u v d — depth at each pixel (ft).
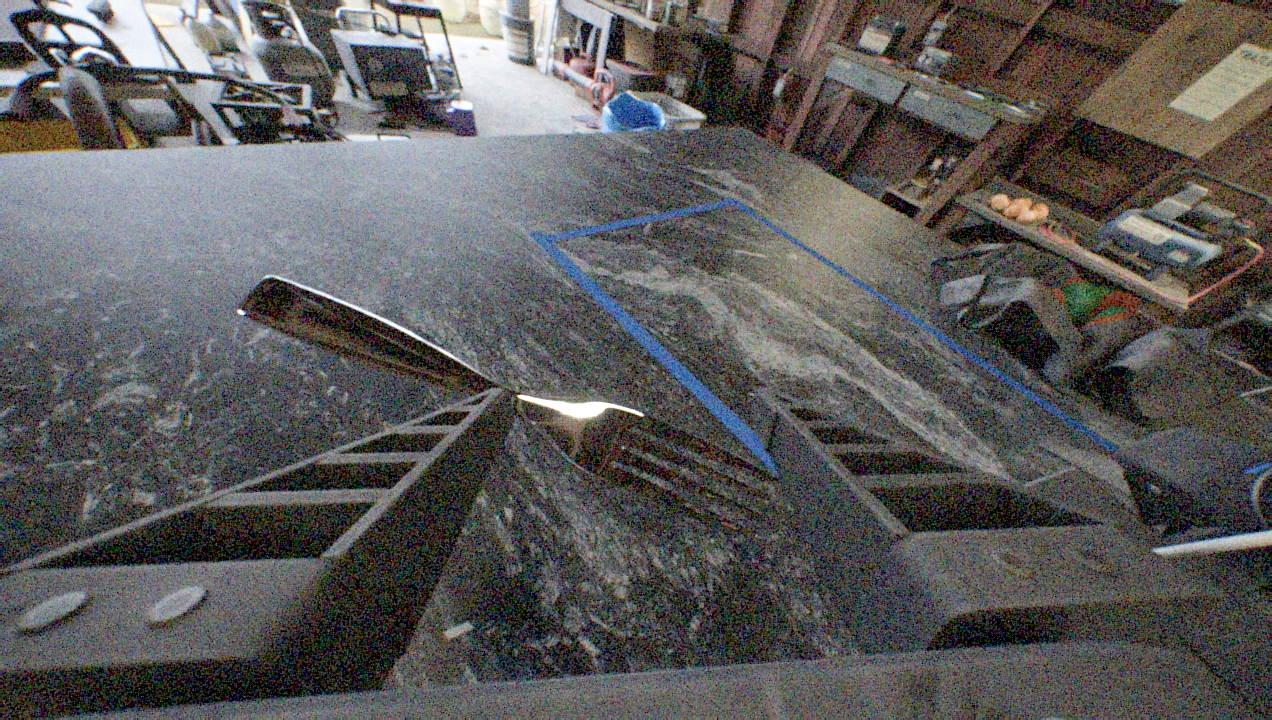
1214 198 6.213
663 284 1.151
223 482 0.579
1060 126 7.687
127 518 0.527
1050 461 0.996
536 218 1.244
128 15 4.888
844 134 10.683
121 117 4.404
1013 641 0.167
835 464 0.244
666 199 1.538
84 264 0.777
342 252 0.954
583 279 1.085
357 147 1.300
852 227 1.753
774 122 12.010
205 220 0.928
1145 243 6.618
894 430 0.951
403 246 1.017
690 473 0.754
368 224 1.046
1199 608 0.165
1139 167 7.192
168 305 0.756
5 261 0.744
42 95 3.529
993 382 1.177
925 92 7.375
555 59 11.400
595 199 1.413
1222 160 6.517
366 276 0.918
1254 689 0.516
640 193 1.524
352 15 9.096
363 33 7.286
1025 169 8.133
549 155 1.578
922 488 0.228
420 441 0.276
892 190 8.597
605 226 1.299
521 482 0.673
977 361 1.235
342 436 0.660
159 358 0.682
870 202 2.031
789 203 1.784
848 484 0.224
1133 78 6.617
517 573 0.581
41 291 0.719
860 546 0.211
